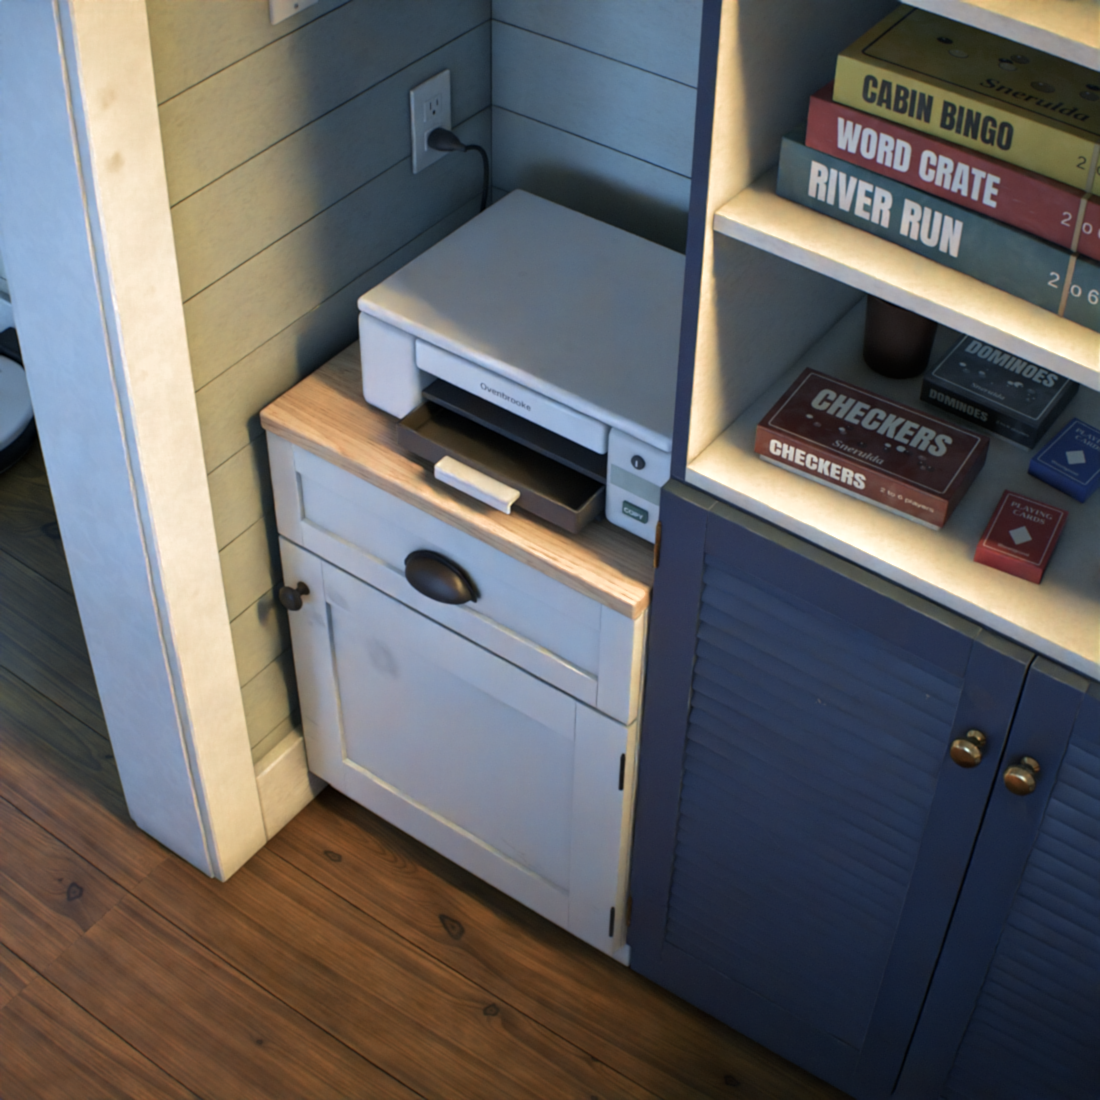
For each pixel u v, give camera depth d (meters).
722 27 1.392
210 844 2.352
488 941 2.344
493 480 1.879
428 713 2.191
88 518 2.022
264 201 1.899
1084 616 1.568
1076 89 1.399
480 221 2.031
